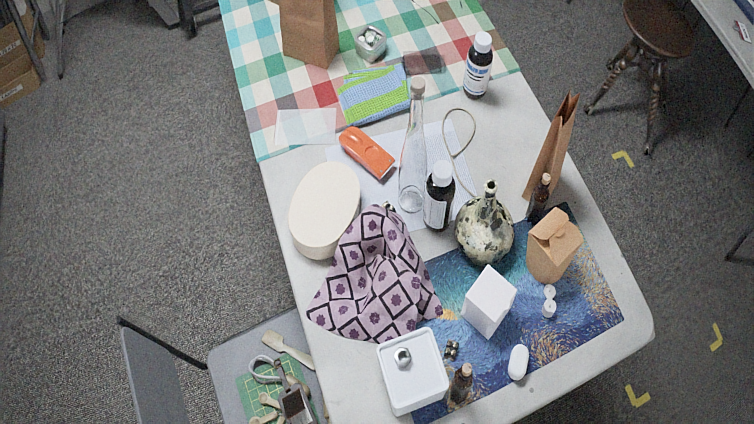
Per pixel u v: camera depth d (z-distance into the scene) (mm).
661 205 2175
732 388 1796
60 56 2476
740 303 1957
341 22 1583
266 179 1337
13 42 2477
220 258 2083
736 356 1855
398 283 1139
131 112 2429
